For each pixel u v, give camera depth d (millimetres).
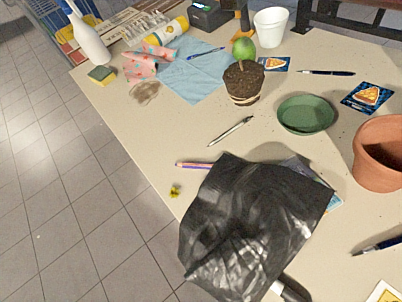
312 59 648
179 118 641
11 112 2484
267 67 668
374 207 399
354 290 344
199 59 781
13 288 1338
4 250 1501
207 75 720
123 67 866
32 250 1450
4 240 1546
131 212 1434
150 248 1275
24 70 3020
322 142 494
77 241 1409
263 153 513
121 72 856
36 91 2622
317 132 485
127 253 1291
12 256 1461
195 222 457
